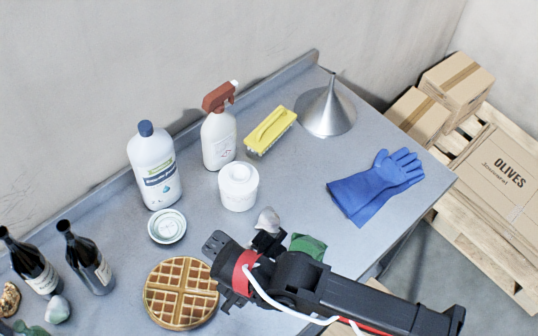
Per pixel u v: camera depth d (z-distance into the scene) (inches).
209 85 49.32
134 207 47.97
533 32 81.53
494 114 97.32
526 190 84.26
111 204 48.02
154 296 41.23
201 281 42.35
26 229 42.79
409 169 51.58
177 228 46.50
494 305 78.76
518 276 76.01
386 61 79.65
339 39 62.64
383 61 78.69
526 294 75.84
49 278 39.21
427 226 87.59
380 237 47.32
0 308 40.37
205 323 41.63
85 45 34.46
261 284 25.78
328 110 53.36
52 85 34.59
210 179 50.33
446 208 83.39
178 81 45.35
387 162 51.86
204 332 41.15
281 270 24.74
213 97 42.93
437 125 84.07
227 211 48.26
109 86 39.20
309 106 54.29
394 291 80.05
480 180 85.07
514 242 79.03
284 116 53.63
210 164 49.76
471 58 97.07
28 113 34.53
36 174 39.35
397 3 67.78
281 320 42.13
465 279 81.60
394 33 74.27
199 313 40.65
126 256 44.88
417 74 96.68
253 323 41.86
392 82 88.74
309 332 65.88
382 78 83.57
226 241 29.08
